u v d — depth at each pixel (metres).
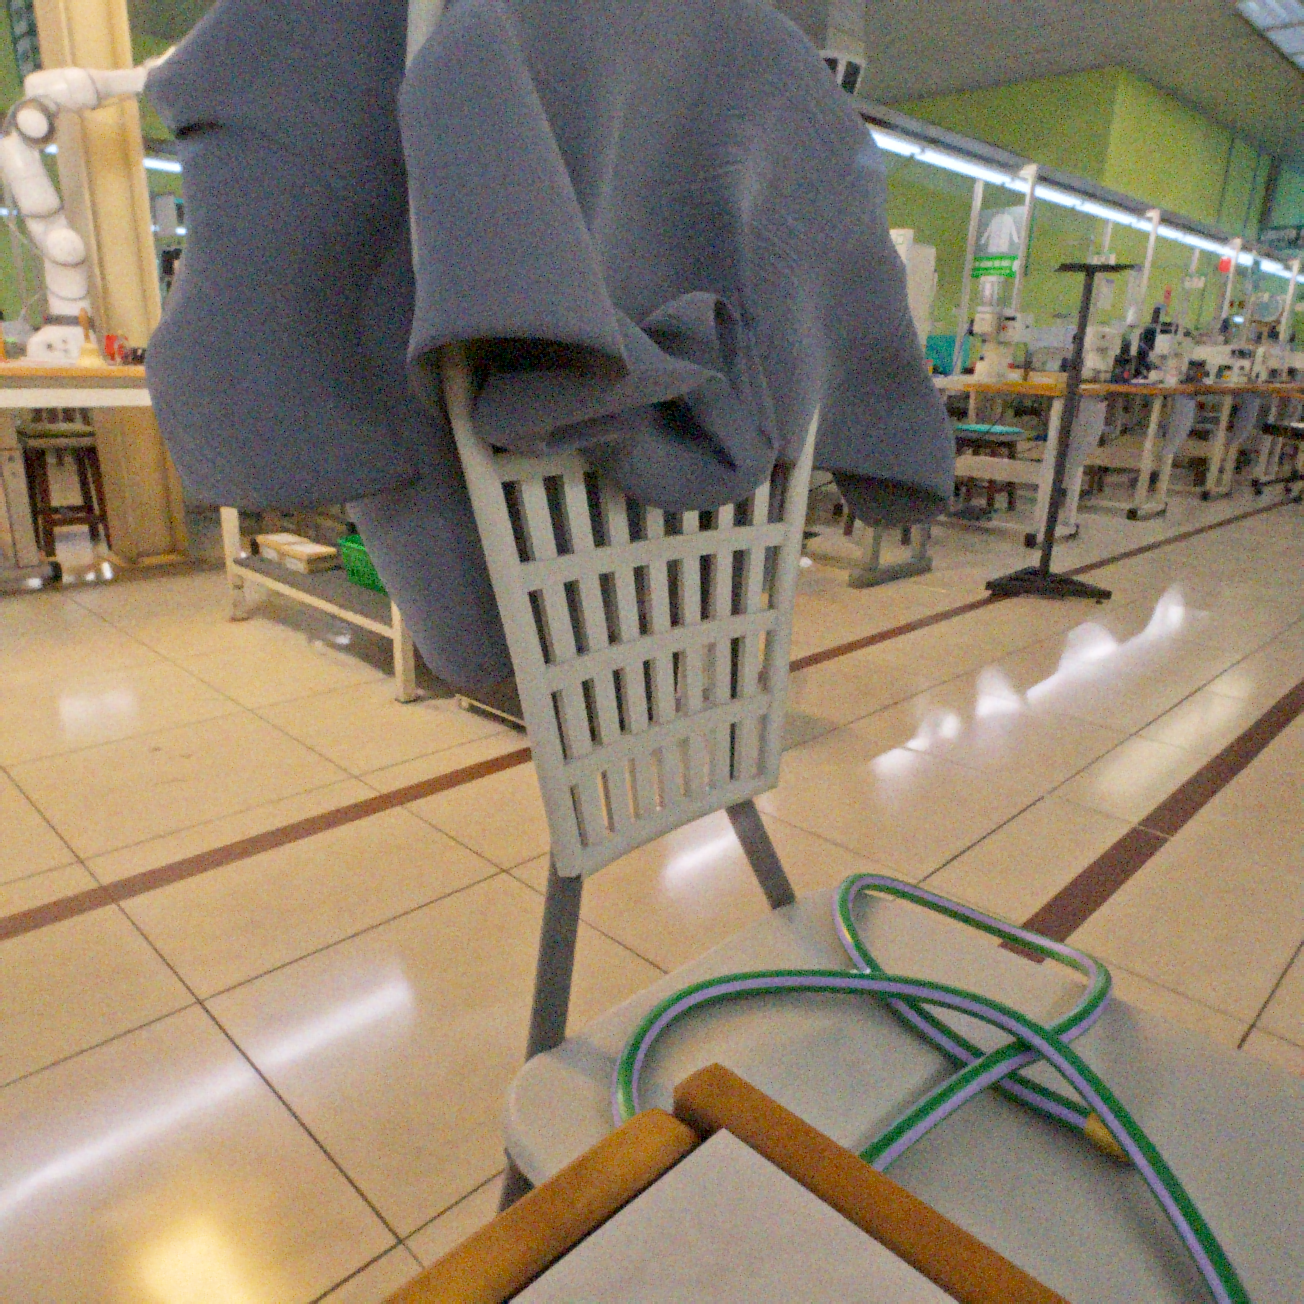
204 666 2.577
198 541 4.142
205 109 0.415
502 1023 1.257
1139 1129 0.469
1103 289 14.461
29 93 2.783
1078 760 2.159
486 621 0.516
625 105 0.492
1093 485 6.574
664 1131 0.122
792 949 0.653
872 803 1.915
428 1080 1.156
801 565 4.079
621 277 0.518
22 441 3.685
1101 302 14.519
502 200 0.373
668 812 0.607
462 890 1.560
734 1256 0.105
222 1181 1.009
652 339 0.530
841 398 0.667
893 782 2.013
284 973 1.342
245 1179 1.012
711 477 0.521
